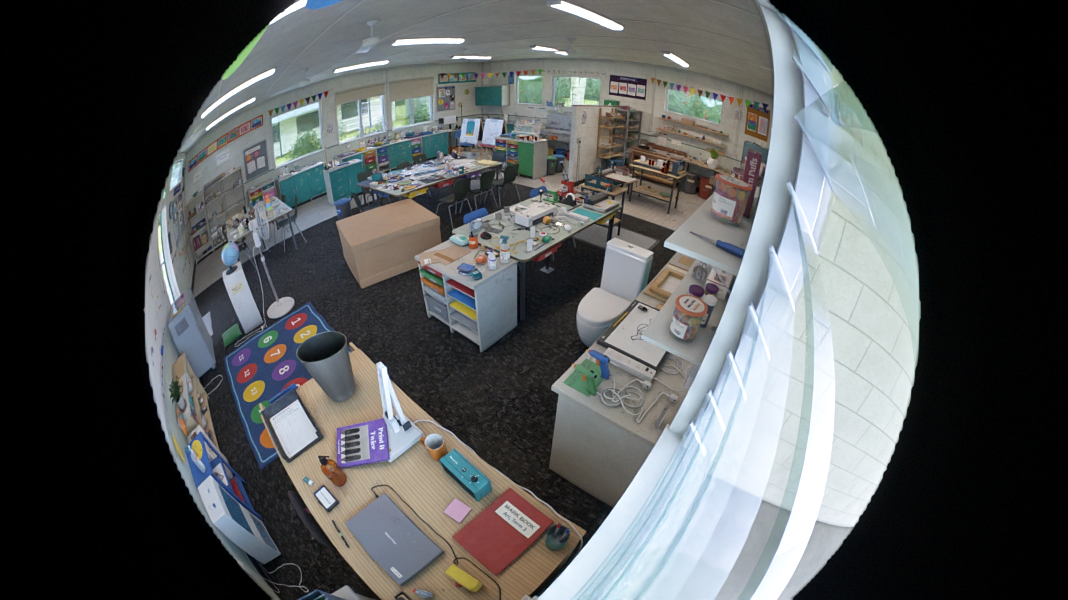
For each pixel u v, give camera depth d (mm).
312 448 1233
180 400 1190
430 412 2322
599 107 6060
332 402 1460
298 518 1474
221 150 3987
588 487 1827
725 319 721
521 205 3668
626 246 2605
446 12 2212
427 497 1139
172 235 2316
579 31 3385
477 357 2784
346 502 1060
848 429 1063
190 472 856
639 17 2161
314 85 5278
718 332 748
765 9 247
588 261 4090
